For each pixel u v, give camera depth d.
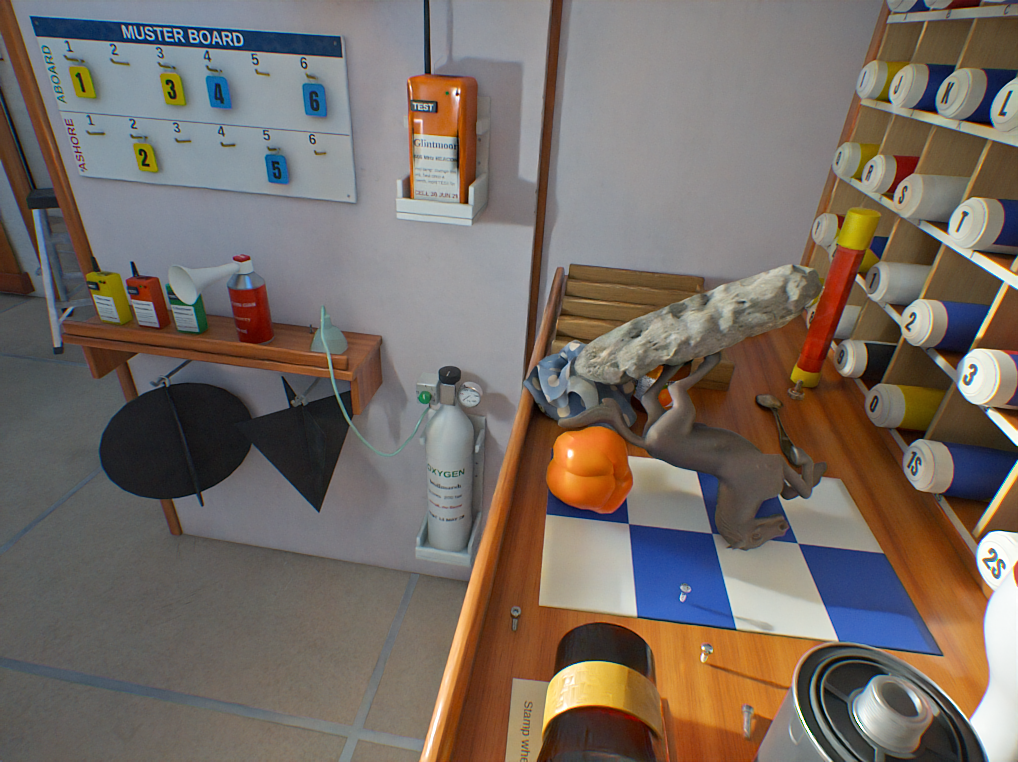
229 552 1.592
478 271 1.107
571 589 0.462
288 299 1.204
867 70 0.770
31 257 2.799
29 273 2.848
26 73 1.043
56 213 4.009
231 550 1.598
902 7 0.717
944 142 0.652
